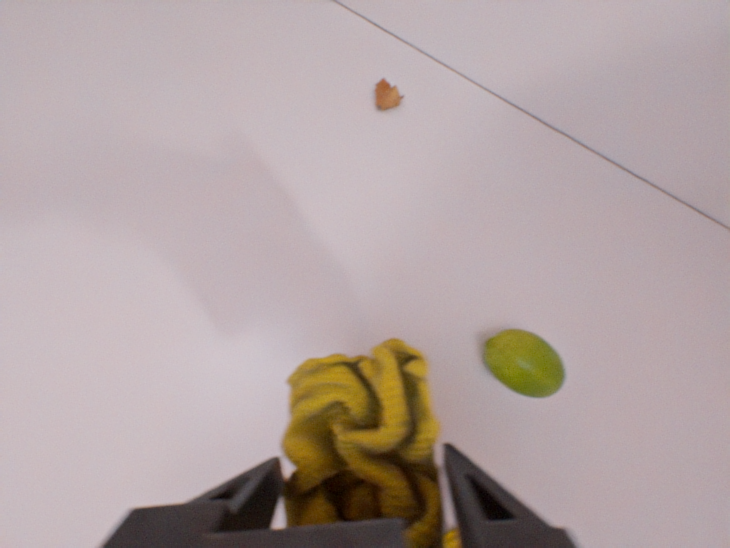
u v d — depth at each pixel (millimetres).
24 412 207
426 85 365
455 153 332
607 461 236
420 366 126
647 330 280
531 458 231
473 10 316
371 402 128
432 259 282
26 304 231
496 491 98
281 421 222
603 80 297
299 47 364
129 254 253
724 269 315
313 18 386
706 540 225
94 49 328
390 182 309
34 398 211
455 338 258
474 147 338
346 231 283
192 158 293
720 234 331
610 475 233
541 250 299
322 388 129
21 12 335
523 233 304
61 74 311
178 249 259
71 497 194
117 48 332
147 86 318
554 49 301
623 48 271
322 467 117
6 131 281
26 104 294
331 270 268
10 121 286
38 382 214
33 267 241
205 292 249
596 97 312
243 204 281
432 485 111
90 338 228
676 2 233
